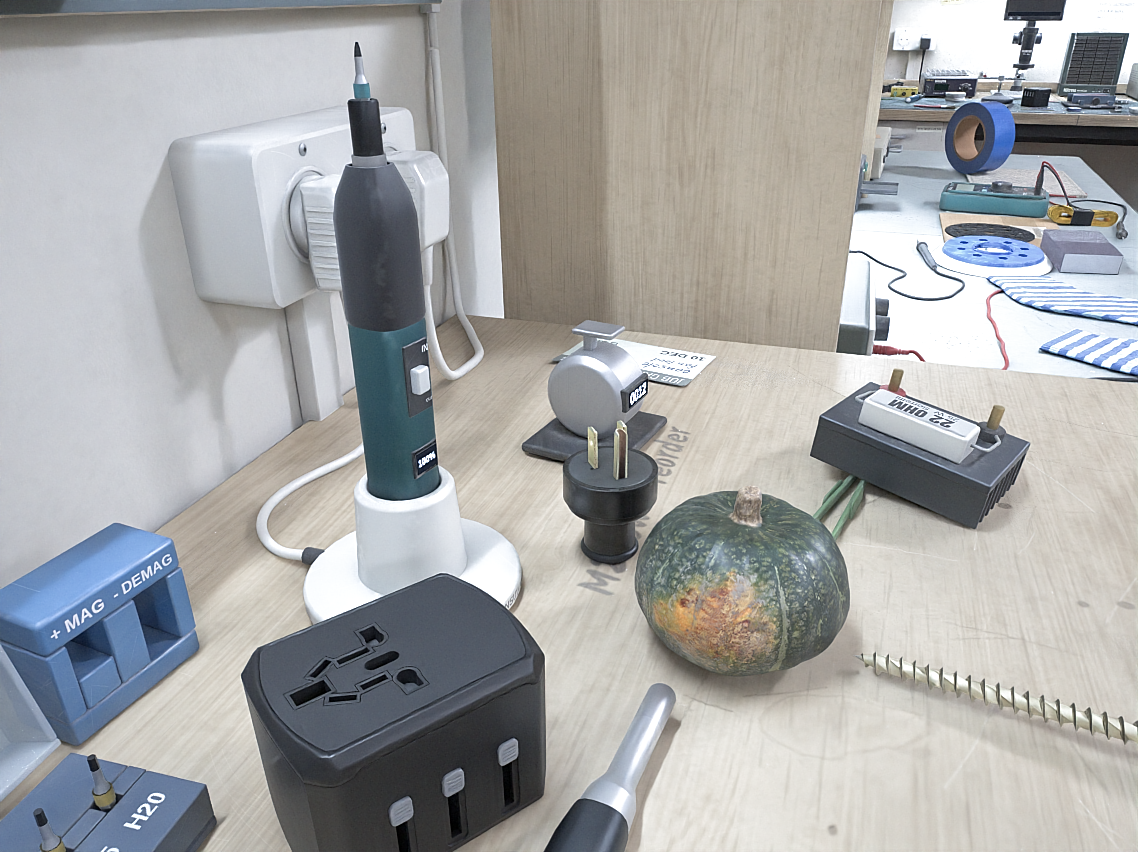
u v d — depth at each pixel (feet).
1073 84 9.722
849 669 1.007
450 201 2.003
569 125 2.008
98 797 0.774
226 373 1.410
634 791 0.812
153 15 1.177
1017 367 2.833
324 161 1.351
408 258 0.938
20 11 0.936
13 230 1.026
